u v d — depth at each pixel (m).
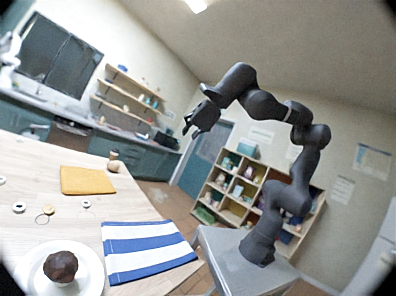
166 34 2.152
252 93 0.354
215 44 1.996
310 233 1.319
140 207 0.543
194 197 2.928
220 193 2.378
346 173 1.272
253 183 1.798
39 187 0.269
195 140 3.379
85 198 0.388
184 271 0.302
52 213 0.236
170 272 0.281
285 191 0.443
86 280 0.146
